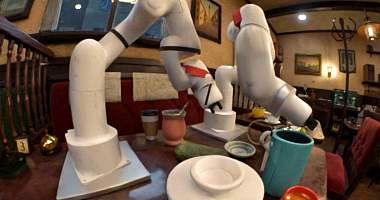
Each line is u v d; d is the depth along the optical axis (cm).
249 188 10.5
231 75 49.5
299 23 193.3
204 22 120.4
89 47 15.9
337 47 156.2
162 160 30.4
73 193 11.6
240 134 50.2
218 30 135.2
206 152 27.6
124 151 29.8
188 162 15.5
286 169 15.7
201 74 35.3
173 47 30.4
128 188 18.7
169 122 37.3
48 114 43.6
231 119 50.7
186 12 28.9
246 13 25.6
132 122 79.4
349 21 93.8
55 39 40.8
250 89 20.9
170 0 25.3
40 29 31.6
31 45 19.9
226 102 51.1
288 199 11.7
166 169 26.8
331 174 38.8
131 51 83.4
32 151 15.4
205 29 122.9
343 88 161.1
